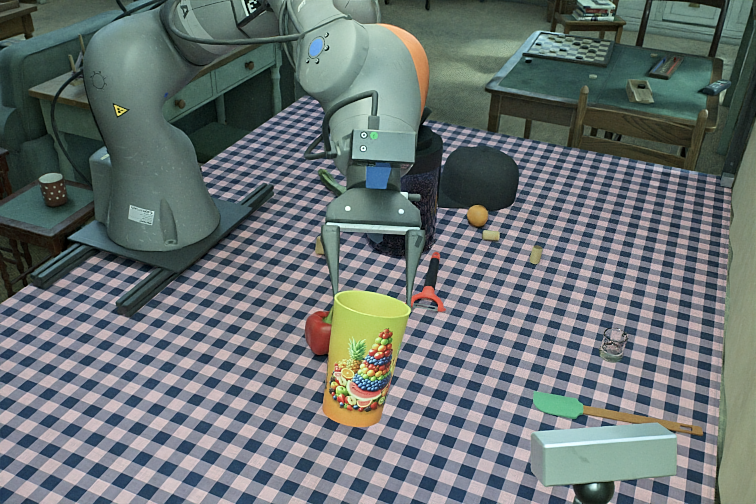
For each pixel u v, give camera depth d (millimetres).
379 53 839
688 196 1866
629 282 1537
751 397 1027
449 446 1146
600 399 1244
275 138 2084
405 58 857
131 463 1099
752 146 1745
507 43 5712
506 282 1524
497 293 1490
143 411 1188
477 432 1173
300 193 1817
